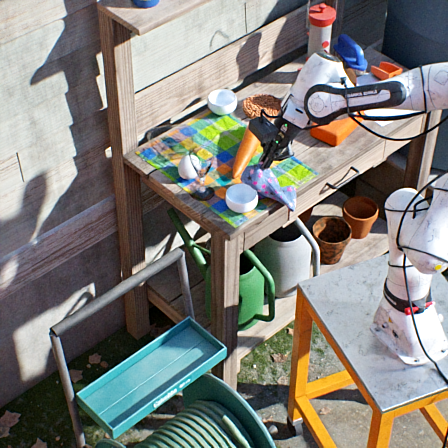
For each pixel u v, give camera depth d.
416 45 3.349
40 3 2.650
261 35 3.246
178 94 3.109
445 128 3.480
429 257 2.424
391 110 3.180
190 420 2.716
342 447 3.286
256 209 2.847
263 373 3.496
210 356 2.690
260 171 2.763
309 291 2.833
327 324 2.747
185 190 2.903
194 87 3.145
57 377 3.479
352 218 3.537
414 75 2.463
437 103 2.454
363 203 3.629
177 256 2.620
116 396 2.595
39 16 2.665
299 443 3.295
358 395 3.433
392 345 2.685
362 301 2.808
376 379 2.615
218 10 3.145
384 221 3.694
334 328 2.737
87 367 3.510
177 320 3.420
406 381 2.612
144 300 3.496
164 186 2.918
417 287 2.591
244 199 2.860
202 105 3.335
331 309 2.786
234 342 3.148
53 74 2.808
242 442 2.673
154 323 3.653
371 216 3.614
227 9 3.170
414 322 2.496
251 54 3.261
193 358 2.685
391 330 2.686
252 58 3.275
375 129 3.112
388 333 2.706
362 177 3.928
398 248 2.547
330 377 3.224
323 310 2.783
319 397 3.426
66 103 2.900
